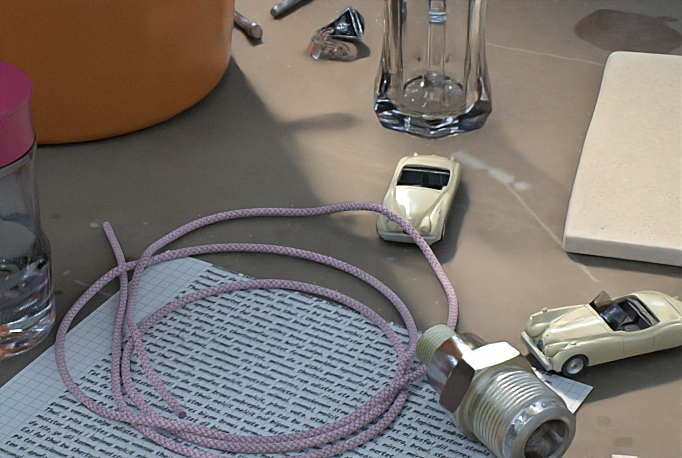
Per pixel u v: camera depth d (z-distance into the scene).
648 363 0.721
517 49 0.976
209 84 0.934
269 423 0.698
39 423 0.706
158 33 0.880
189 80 0.914
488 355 0.669
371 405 0.696
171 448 0.684
